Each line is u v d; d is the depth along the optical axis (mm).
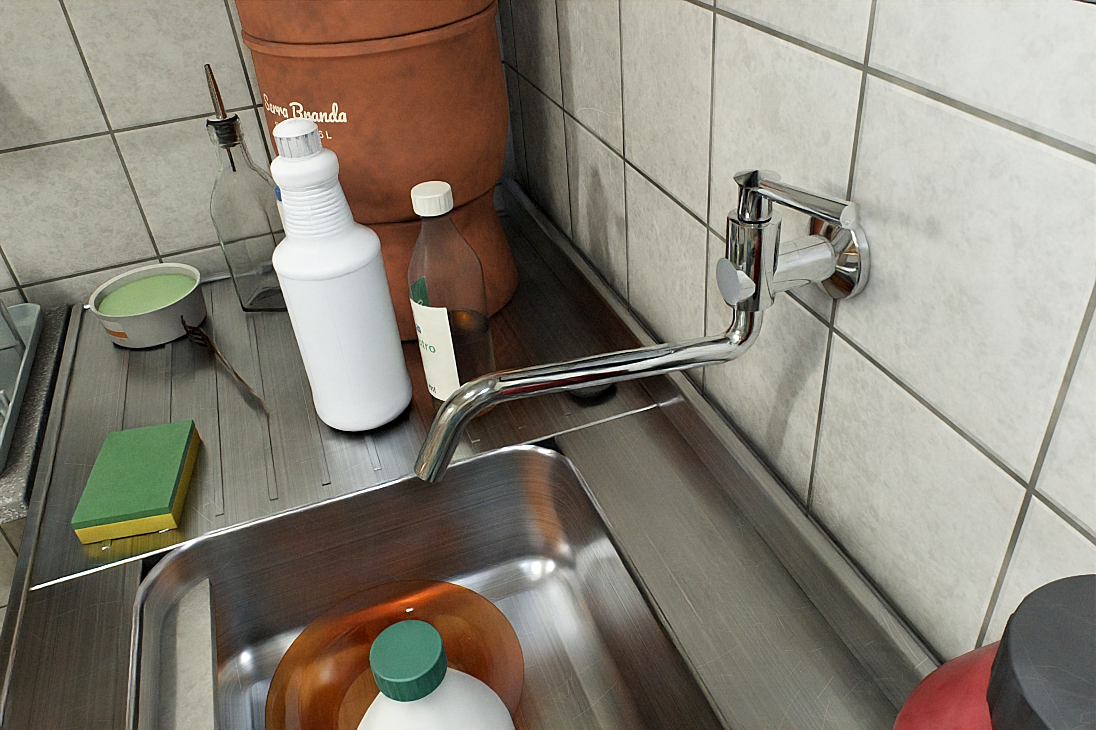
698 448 676
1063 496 366
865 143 430
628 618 619
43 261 951
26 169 897
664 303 734
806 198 383
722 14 526
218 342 884
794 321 539
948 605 463
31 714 536
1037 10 317
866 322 467
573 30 772
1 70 844
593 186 829
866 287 459
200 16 879
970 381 402
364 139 729
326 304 662
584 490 665
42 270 955
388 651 392
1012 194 350
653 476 670
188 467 708
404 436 734
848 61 426
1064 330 343
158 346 887
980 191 366
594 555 669
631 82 681
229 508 677
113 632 584
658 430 715
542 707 657
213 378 827
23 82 856
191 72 903
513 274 919
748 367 615
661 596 573
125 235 967
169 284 923
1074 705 219
